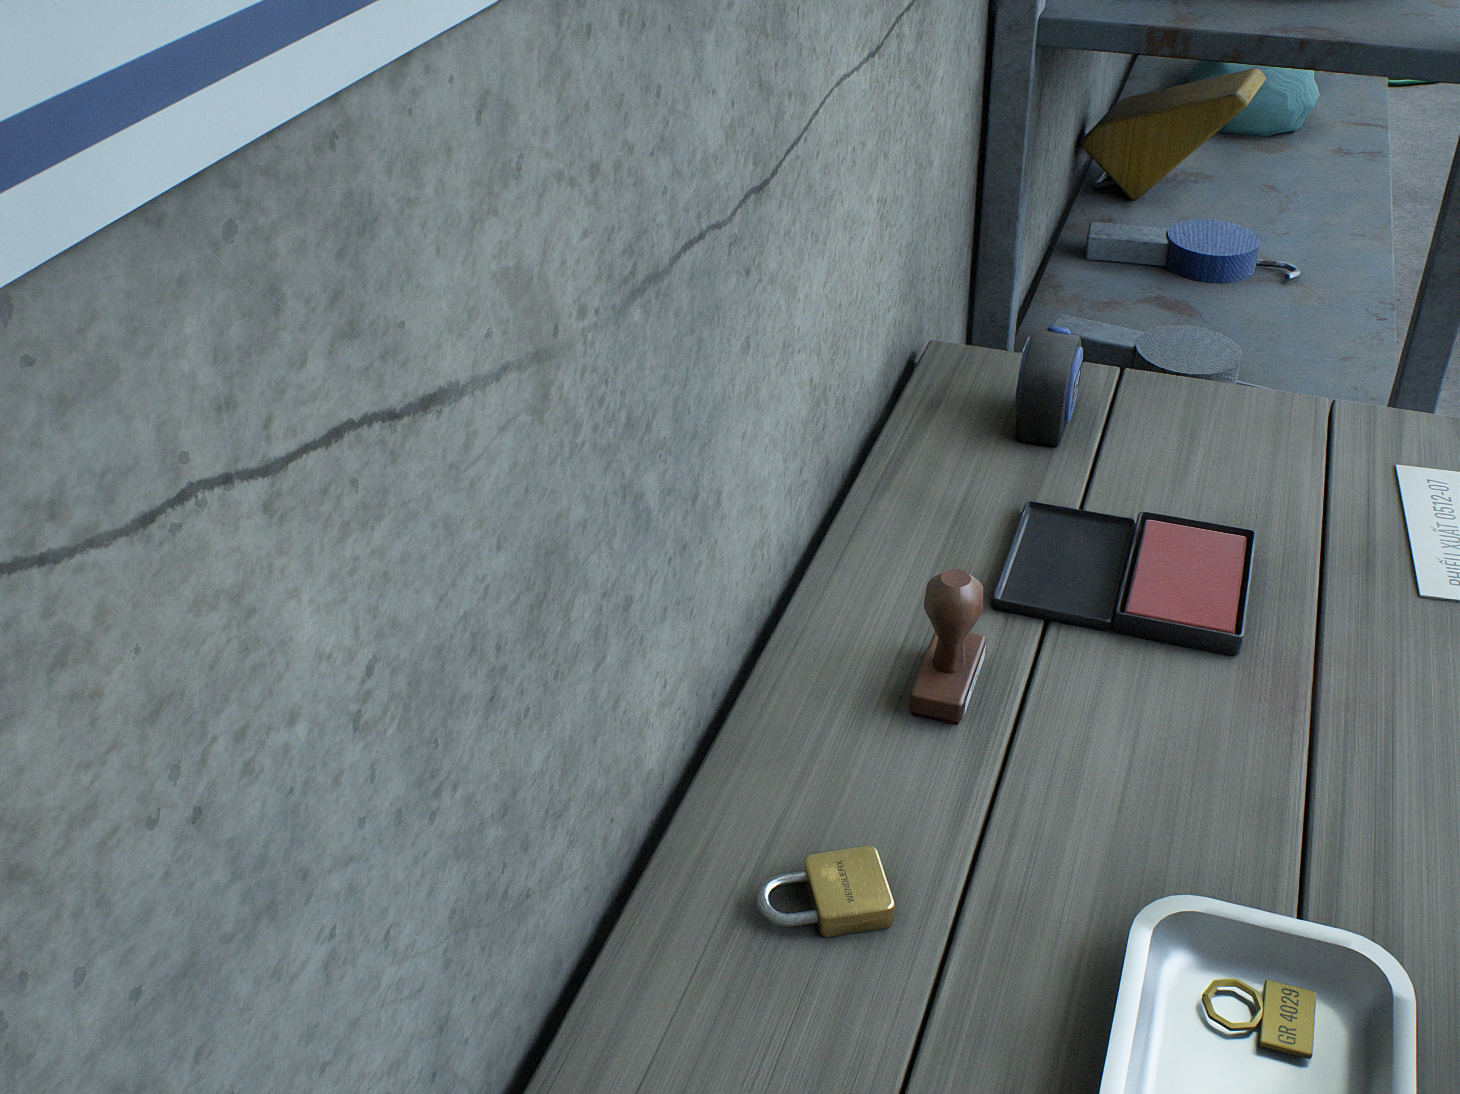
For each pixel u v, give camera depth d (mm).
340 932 448
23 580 297
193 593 351
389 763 459
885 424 1019
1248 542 878
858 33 813
